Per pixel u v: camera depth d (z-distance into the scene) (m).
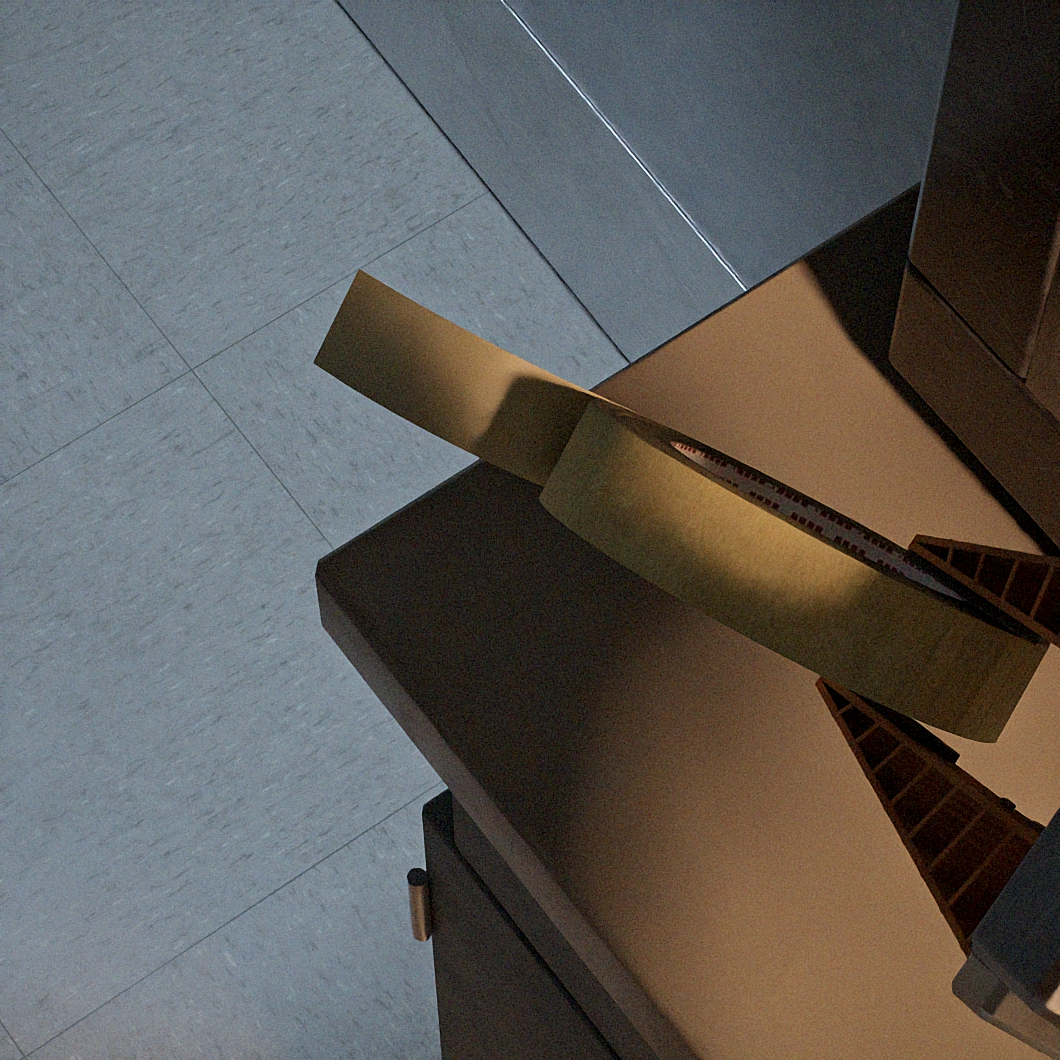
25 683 1.783
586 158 1.751
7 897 1.723
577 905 0.757
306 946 1.710
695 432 0.815
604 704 0.779
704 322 0.831
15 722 1.772
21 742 1.766
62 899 1.722
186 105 1.969
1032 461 0.767
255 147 1.954
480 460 0.813
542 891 0.778
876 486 0.808
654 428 0.597
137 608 1.805
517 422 0.600
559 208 1.832
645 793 0.768
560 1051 0.992
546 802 0.767
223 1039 1.685
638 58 1.614
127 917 1.718
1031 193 0.693
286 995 1.697
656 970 0.747
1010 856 0.516
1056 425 0.746
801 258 0.842
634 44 1.609
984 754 0.773
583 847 0.761
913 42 1.340
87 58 1.986
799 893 0.756
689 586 0.542
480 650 0.786
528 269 1.913
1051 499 0.770
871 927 0.752
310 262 1.915
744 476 0.612
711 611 0.541
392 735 1.768
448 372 0.597
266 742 1.766
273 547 1.824
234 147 1.954
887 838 0.762
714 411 0.818
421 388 0.598
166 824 1.743
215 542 1.825
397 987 1.699
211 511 1.835
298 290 1.906
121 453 1.853
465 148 1.924
